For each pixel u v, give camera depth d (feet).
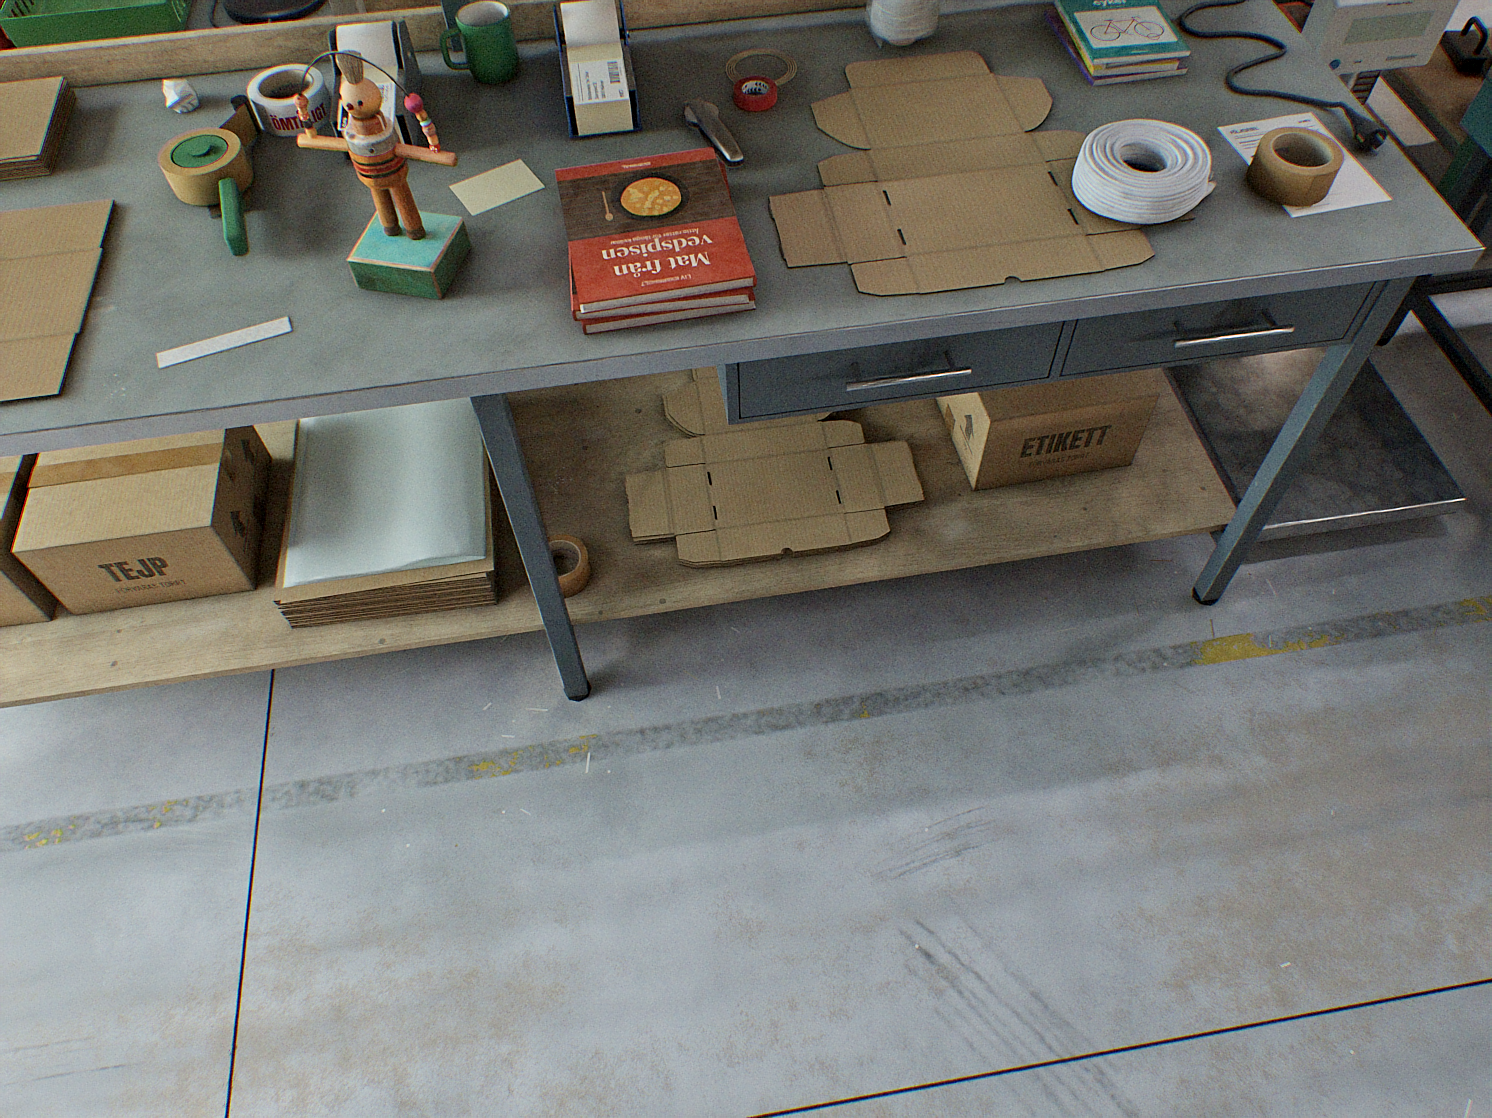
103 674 6.143
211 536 6.006
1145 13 5.478
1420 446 7.408
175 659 6.192
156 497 6.044
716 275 4.315
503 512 6.769
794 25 5.708
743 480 6.798
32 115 5.160
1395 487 7.206
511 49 5.340
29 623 6.341
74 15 5.513
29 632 6.313
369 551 6.226
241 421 4.248
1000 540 6.583
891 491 6.728
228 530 6.161
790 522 6.602
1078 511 6.701
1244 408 7.636
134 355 4.353
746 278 4.328
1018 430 6.390
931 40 5.603
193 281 4.607
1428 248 4.602
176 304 4.525
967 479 6.862
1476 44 9.191
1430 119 8.951
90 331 4.438
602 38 5.171
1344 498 7.160
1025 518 6.676
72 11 5.892
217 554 6.136
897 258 4.611
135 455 6.220
